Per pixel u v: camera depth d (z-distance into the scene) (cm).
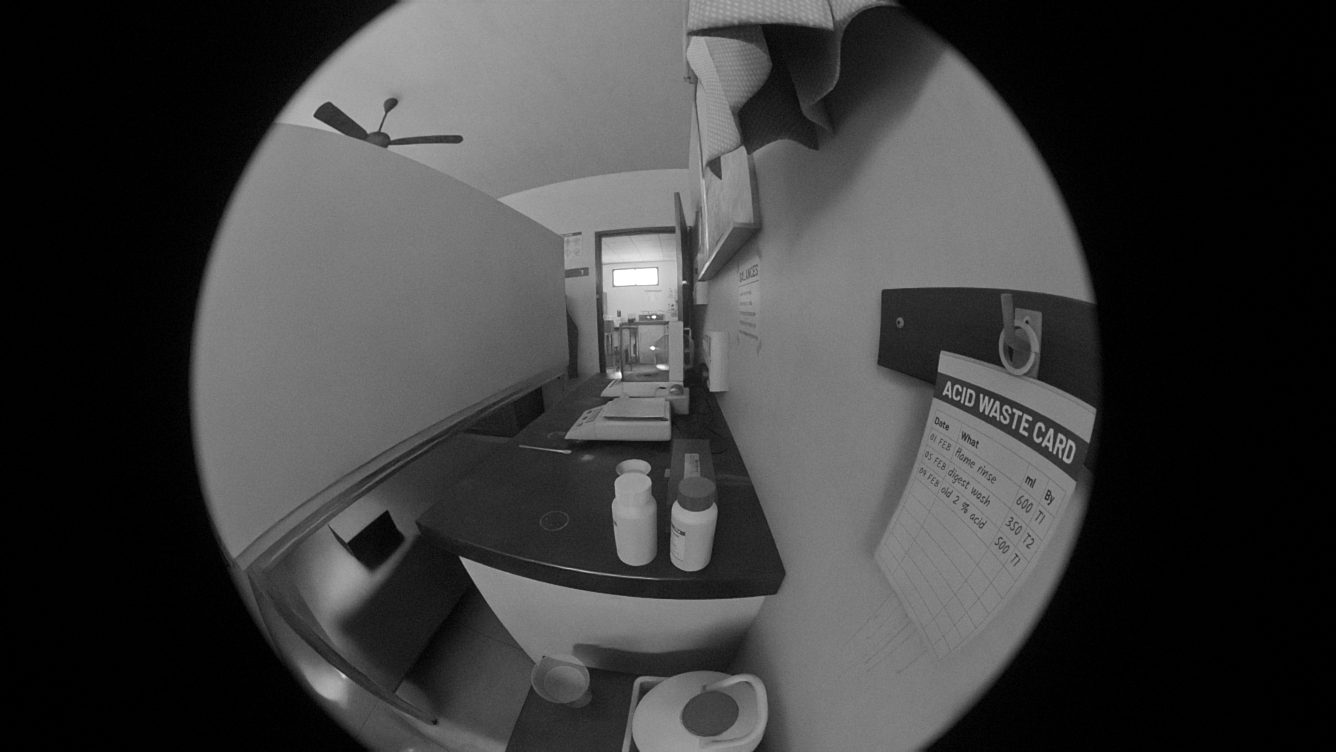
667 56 78.6
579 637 47.6
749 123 21.1
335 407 34.3
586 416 85.9
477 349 88.5
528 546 39.1
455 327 76.2
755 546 38.4
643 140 176.2
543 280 136.3
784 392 41.3
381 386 48.4
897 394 15.8
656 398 90.4
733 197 61.4
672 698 18.2
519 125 131.7
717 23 6.3
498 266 96.2
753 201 45.4
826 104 14.8
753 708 15.4
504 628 76.0
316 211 19.4
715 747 9.7
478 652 60.9
